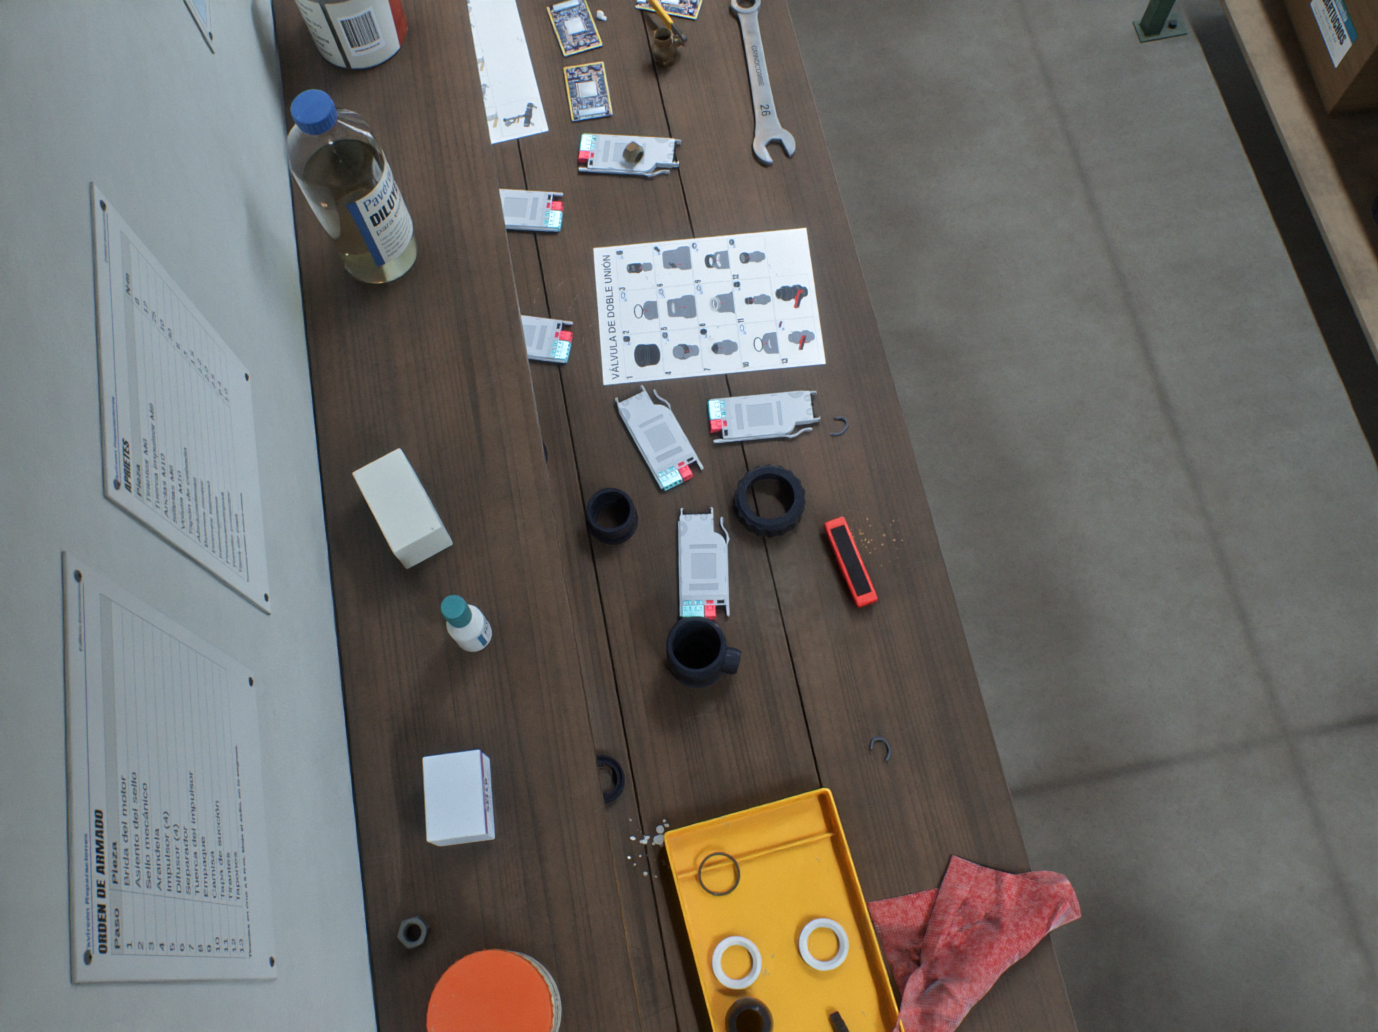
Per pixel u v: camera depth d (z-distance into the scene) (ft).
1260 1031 7.019
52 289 2.316
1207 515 8.065
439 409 4.092
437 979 3.492
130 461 2.500
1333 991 7.076
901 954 4.607
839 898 4.675
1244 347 8.462
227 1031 2.453
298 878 3.059
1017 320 8.591
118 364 2.536
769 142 5.832
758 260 5.629
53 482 2.169
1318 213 7.987
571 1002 3.460
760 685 4.970
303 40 4.627
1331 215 7.979
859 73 9.338
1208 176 8.930
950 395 8.416
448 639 3.826
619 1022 3.438
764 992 4.572
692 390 5.422
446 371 4.139
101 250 2.564
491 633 3.813
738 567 5.141
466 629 3.641
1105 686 7.711
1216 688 7.683
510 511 3.962
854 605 5.069
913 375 8.476
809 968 4.595
